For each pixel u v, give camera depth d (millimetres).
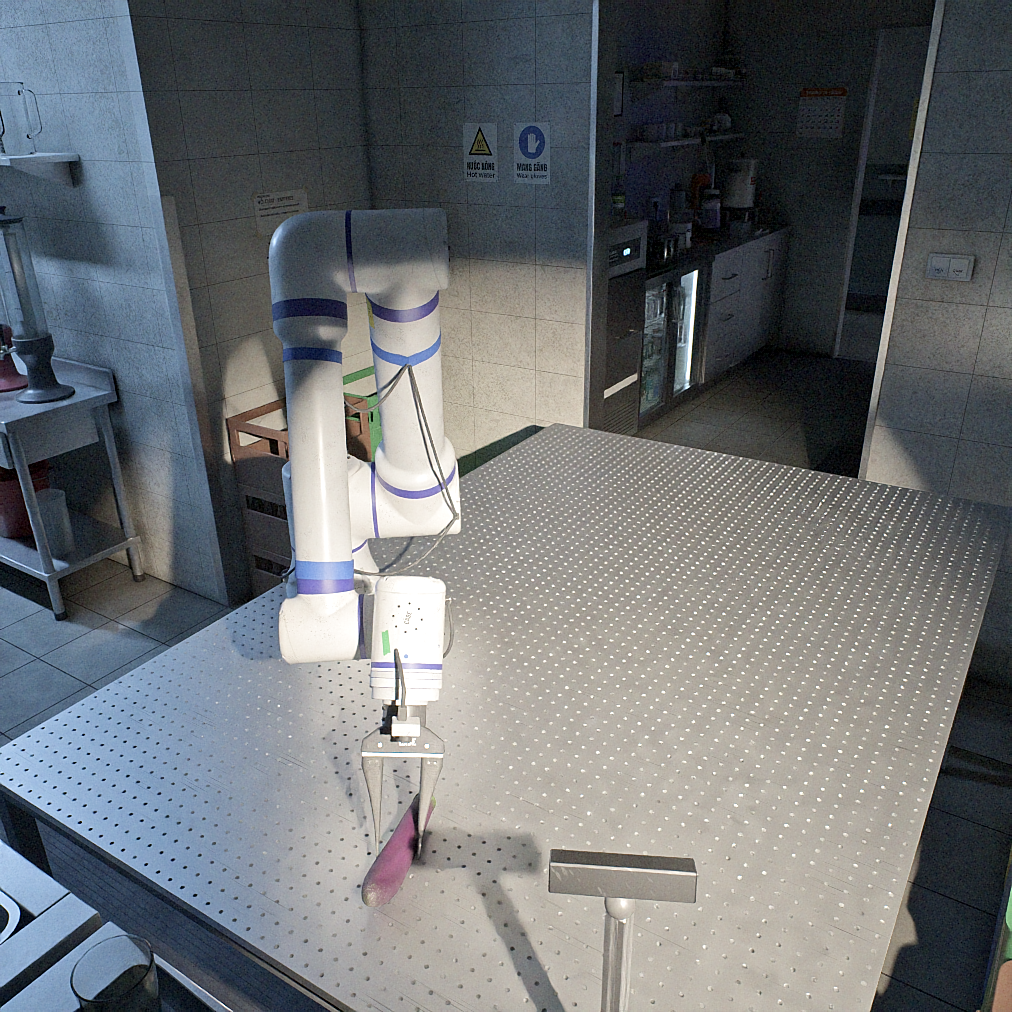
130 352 3224
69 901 1104
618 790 1352
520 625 1778
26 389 3262
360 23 3355
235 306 3174
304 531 1336
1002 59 2322
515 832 1279
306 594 1341
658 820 1295
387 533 1818
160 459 3365
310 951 1107
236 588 3475
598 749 1438
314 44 3208
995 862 2253
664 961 1085
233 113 2990
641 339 4648
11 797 1421
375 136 3502
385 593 1236
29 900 1107
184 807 1338
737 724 1487
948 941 2047
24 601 3534
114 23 2667
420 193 3481
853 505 2258
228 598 3452
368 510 1778
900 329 2694
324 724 1509
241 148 3047
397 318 1401
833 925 1127
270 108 3111
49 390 3250
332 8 3240
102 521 3774
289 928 1139
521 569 1988
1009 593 2795
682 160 5990
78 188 3049
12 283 3072
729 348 5805
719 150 6397
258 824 1303
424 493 1726
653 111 5488
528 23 2993
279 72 3108
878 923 1128
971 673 2954
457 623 1789
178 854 1254
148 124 2746
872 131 7289
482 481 2446
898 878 1192
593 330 3296
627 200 5464
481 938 1120
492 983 1063
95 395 3291
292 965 1090
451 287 3561
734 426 5211
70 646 3234
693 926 1130
